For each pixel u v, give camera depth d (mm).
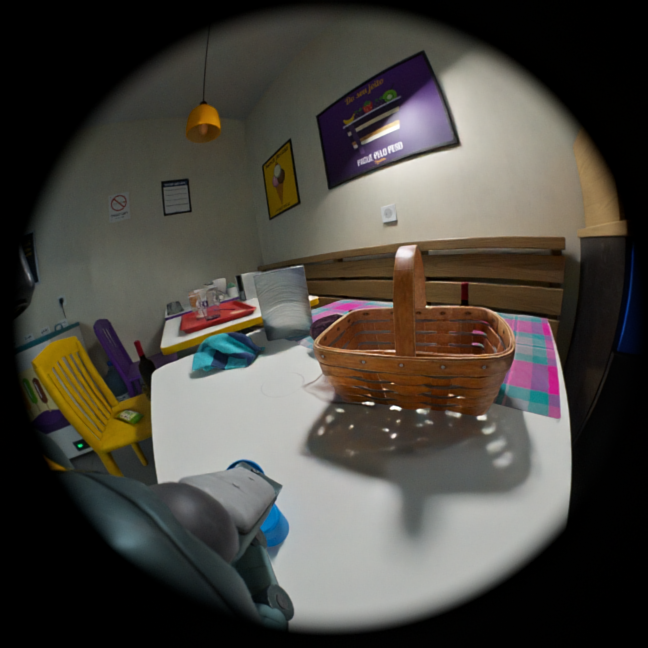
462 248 720
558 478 75
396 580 59
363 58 683
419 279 249
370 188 1033
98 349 1218
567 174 366
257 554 56
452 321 247
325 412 221
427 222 876
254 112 1574
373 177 994
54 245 827
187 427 207
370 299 1282
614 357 191
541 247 492
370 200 1060
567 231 445
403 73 608
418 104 654
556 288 496
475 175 641
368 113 845
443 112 601
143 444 976
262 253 2186
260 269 2106
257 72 1063
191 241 1703
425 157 760
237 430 203
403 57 557
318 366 325
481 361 131
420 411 195
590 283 345
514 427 138
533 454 105
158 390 294
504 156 521
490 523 74
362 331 301
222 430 204
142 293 1469
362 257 1230
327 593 57
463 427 160
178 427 207
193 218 1675
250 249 2106
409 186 874
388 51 578
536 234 544
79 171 823
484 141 550
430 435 163
